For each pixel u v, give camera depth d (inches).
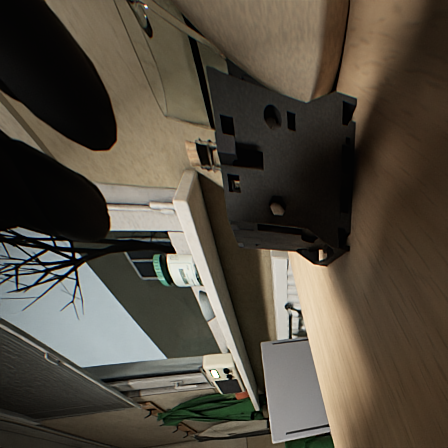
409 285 2.35
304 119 2.49
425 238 1.97
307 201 3.08
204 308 21.91
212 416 49.62
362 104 2.44
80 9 9.25
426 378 2.34
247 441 84.23
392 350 2.92
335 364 5.67
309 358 24.39
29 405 31.17
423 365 2.35
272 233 3.48
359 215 3.14
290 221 3.15
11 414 31.35
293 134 2.55
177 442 76.70
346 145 2.81
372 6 1.97
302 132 2.57
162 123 12.08
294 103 2.36
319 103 2.44
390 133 2.08
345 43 2.55
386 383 3.22
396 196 2.24
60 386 29.89
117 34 9.64
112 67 10.18
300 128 2.53
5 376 24.52
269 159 2.63
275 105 2.32
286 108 2.37
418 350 2.39
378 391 3.51
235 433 68.58
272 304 30.84
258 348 39.52
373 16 1.98
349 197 3.23
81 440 53.82
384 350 3.13
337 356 5.39
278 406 21.04
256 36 2.42
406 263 2.32
